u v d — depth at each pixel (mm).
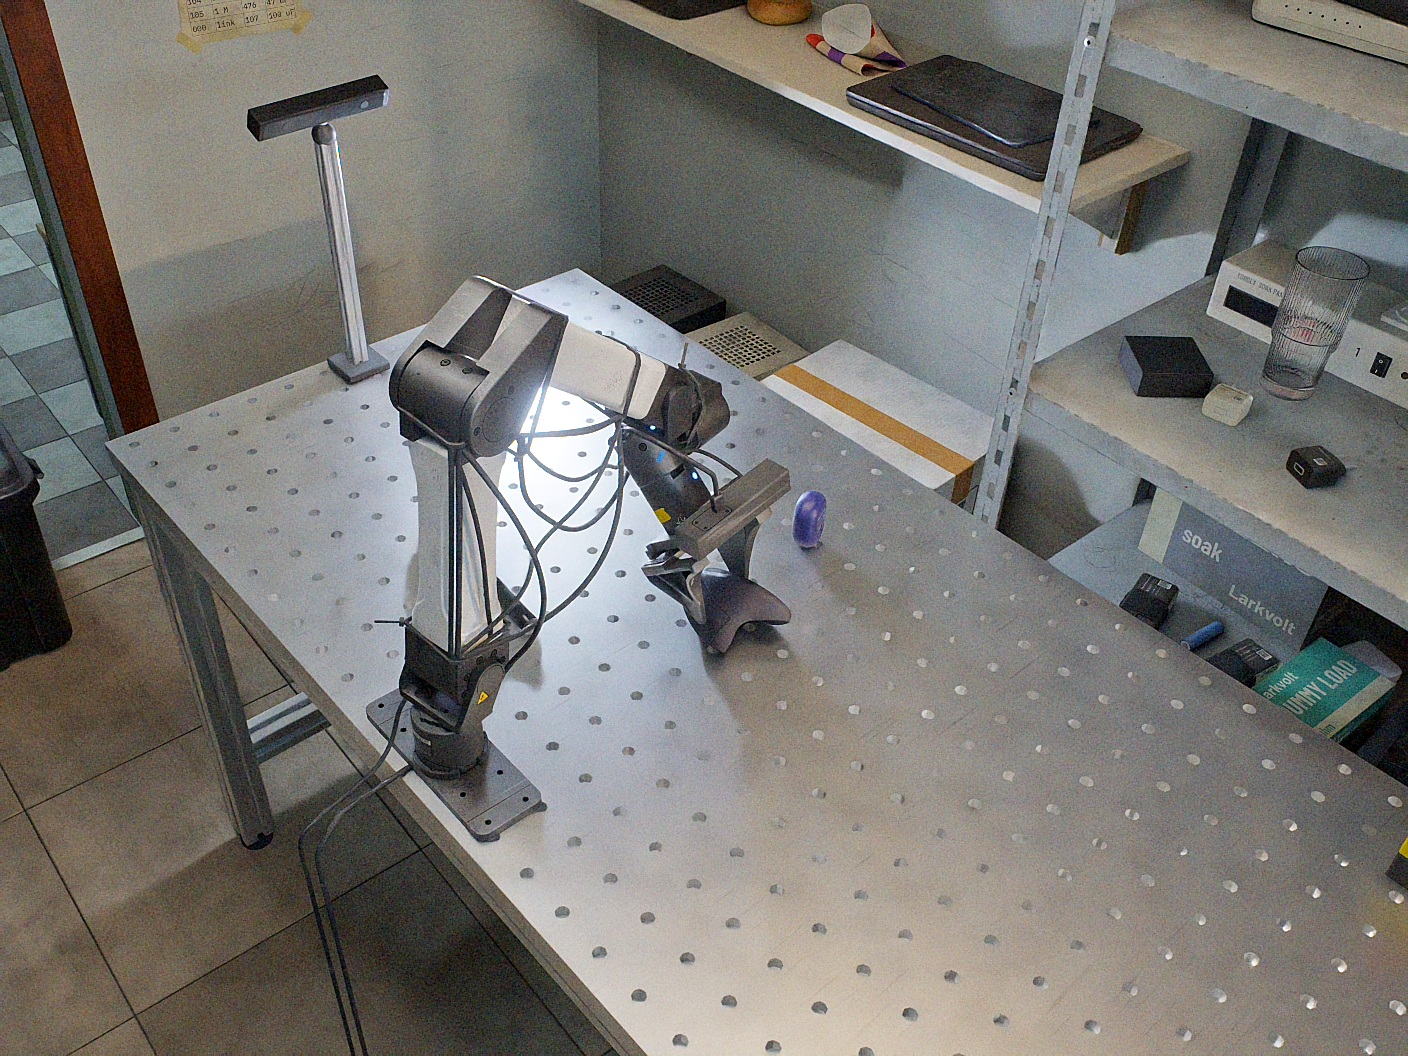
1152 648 1366
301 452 1578
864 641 1359
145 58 2100
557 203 2798
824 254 2369
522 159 2680
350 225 2499
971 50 1942
